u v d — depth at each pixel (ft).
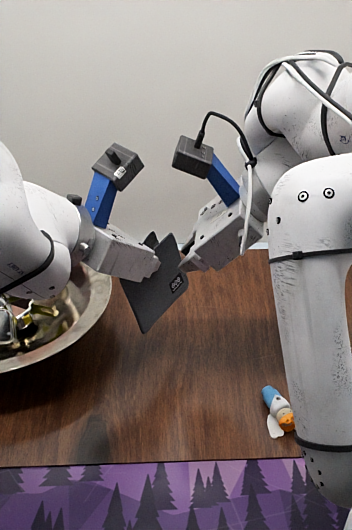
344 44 2.965
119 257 2.307
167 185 3.445
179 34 2.893
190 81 3.049
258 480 2.492
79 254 2.204
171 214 3.578
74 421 2.687
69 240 2.128
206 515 2.371
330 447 1.460
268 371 2.932
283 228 1.452
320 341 1.428
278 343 3.077
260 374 2.916
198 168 2.268
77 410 2.733
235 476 2.504
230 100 3.126
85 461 2.533
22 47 2.895
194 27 2.875
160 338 3.088
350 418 1.444
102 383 2.856
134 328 3.140
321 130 1.823
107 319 3.187
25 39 2.872
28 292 1.992
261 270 3.524
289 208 1.434
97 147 3.265
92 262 2.277
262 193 2.275
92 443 2.601
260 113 2.028
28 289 1.975
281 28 2.899
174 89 3.072
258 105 2.013
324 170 1.430
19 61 2.939
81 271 3.146
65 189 3.428
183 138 2.302
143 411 2.736
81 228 2.159
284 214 1.446
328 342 1.422
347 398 1.439
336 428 1.449
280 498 2.432
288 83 1.871
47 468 2.516
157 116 3.164
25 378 2.870
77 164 3.327
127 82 3.035
